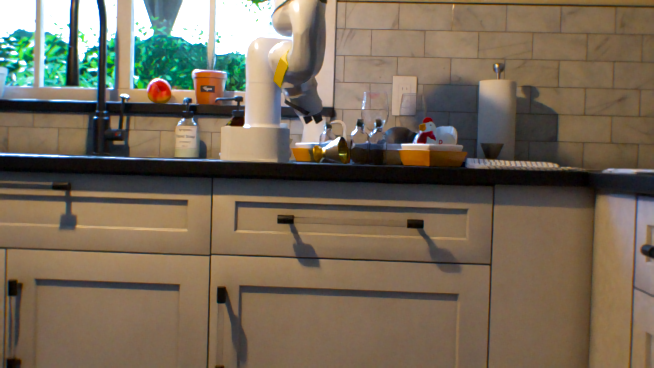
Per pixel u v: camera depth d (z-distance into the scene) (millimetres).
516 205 1524
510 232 1526
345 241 1544
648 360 1217
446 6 2119
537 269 1525
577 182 1493
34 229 1582
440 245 1534
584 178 1492
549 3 2111
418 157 1572
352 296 1553
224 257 1559
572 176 1493
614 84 2098
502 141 1969
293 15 1484
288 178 1570
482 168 1518
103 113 2101
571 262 1521
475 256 1530
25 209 1589
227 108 2138
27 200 1588
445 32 2121
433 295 1544
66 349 1590
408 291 1539
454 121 2125
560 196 1519
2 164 1558
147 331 1579
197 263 1563
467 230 1532
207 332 1565
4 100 2174
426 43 2125
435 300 1544
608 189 1432
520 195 1523
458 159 1607
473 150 2124
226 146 1626
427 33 2124
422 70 2127
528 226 1524
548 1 2111
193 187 1561
